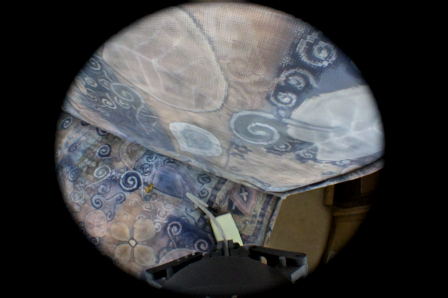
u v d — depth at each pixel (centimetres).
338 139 9.7
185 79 10.2
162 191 30.0
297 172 17.0
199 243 26.1
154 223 27.4
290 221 68.4
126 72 11.6
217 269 5.1
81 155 31.2
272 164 17.7
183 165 32.7
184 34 7.1
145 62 9.9
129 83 13.0
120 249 24.4
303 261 9.0
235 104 10.6
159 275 9.2
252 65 7.5
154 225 27.2
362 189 49.9
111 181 29.6
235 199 30.2
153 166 32.0
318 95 7.5
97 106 20.2
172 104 14.0
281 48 6.2
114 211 27.4
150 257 24.4
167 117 17.1
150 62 9.7
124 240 25.4
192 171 32.2
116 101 17.3
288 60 6.5
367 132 8.1
